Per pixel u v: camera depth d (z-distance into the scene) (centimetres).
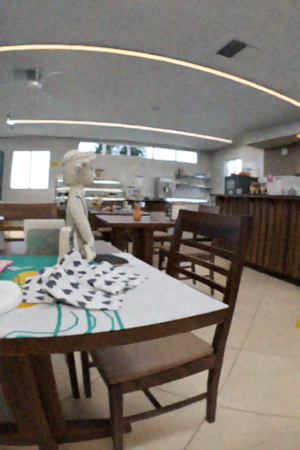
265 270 335.2
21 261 67.7
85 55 274.8
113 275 60.8
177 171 870.2
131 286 53.5
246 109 445.6
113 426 63.4
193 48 255.2
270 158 623.5
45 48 244.2
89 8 177.3
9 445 57.6
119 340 35.9
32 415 57.2
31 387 57.3
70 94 408.8
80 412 90.0
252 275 331.3
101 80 357.3
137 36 234.8
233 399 101.7
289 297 242.0
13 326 31.7
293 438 65.4
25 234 80.4
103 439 74.8
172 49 261.9
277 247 311.7
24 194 722.3
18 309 37.6
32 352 30.1
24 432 61.3
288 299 236.6
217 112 486.1
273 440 67.8
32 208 128.5
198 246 101.6
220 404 99.0
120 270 64.9
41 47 234.9
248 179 415.5
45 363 65.2
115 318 39.0
